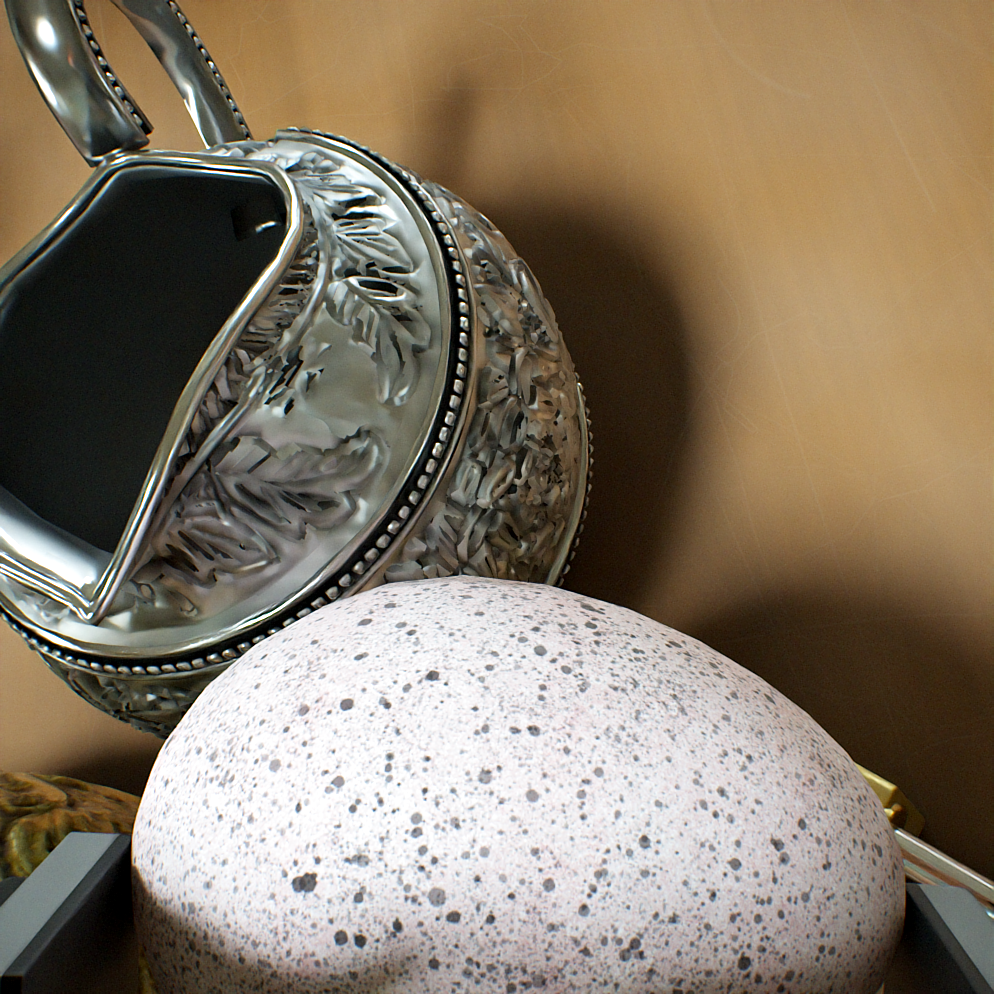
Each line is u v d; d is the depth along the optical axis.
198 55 0.236
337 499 0.185
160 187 0.228
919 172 0.246
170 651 0.190
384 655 0.141
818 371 0.240
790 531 0.232
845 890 0.140
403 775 0.132
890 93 0.253
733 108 0.265
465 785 0.131
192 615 0.188
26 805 0.218
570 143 0.276
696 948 0.132
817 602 0.227
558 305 0.264
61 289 0.235
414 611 0.147
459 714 0.135
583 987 0.130
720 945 0.133
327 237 0.194
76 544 0.178
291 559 0.185
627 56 0.278
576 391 0.219
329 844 0.132
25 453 0.240
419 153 0.290
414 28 0.301
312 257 0.190
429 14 0.301
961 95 0.248
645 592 0.238
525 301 0.209
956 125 0.246
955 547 0.221
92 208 0.211
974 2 0.253
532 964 0.129
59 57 0.198
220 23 0.324
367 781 0.133
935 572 0.221
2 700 0.281
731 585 0.233
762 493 0.236
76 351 0.247
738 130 0.263
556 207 0.272
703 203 0.260
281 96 0.309
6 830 0.212
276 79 0.312
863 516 0.229
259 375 0.178
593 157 0.273
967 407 0.228
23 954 0.128
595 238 0.266
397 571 0.190
